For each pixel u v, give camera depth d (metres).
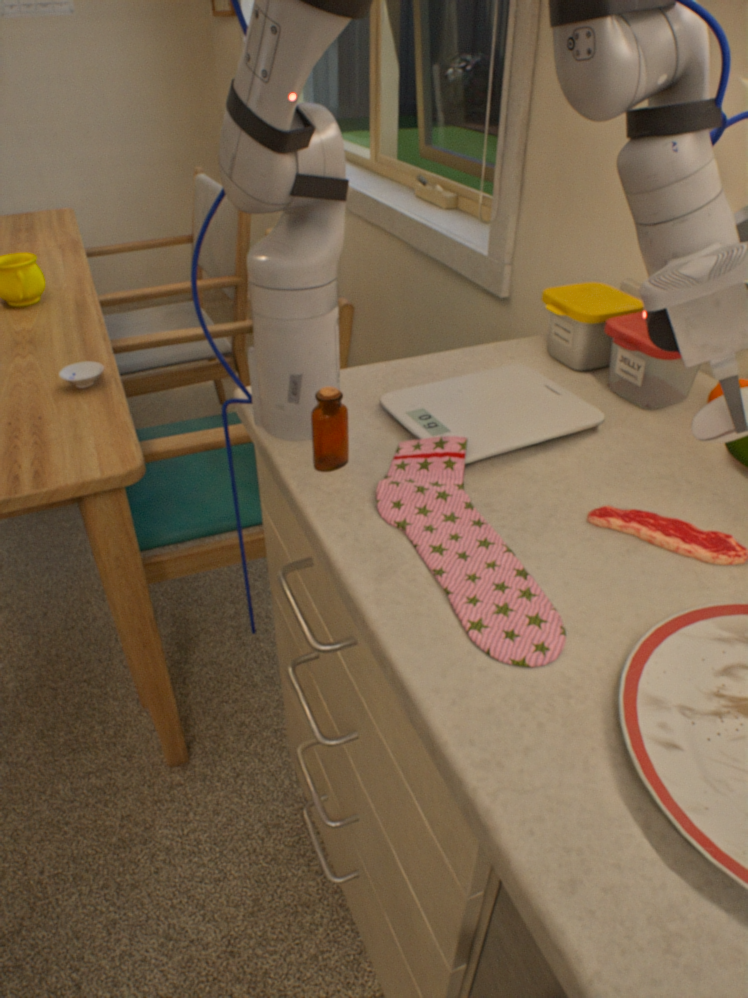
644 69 0.455
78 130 2.975
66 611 1.809
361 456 0.747
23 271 1.484
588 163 1.060
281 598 1.012
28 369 1.253
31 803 1.362
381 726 0.661
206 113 3.143
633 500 0.683
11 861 1.263
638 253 1.011
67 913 1.189
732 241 0.524
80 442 1.041
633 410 0.836
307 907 1.208
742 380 0.800
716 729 0.458
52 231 2.057
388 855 0.762
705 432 0.647
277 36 0.509
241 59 0.554
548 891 0.377
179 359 2.065
